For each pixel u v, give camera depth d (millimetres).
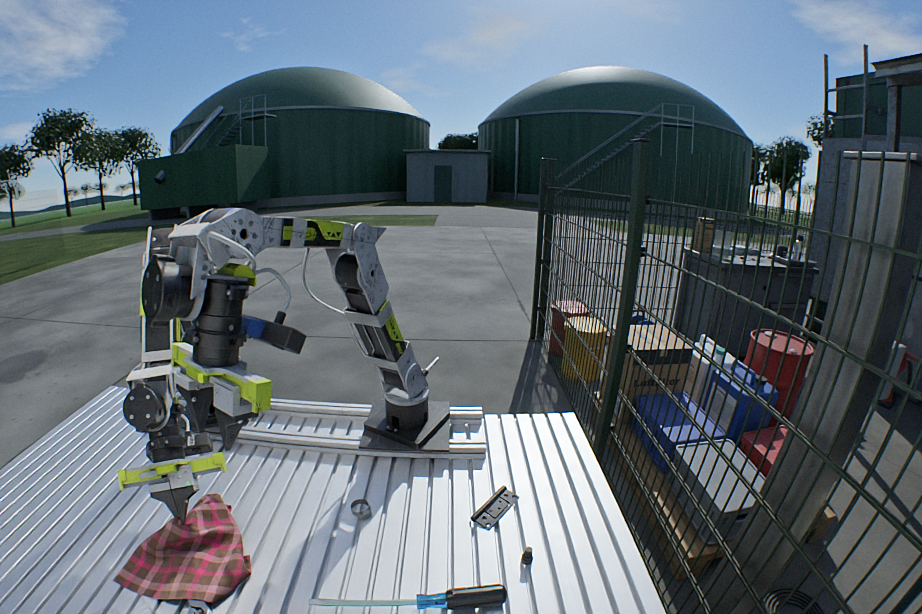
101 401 864
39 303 3970
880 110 2005
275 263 6204
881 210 427
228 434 393
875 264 448
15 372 2188
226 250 374
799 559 1019
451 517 642
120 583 398
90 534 464
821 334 578
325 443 778
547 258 2962
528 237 9102
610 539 560
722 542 766
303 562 517
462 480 722
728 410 1566
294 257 6672
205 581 431
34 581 341
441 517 629
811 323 586
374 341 707
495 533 605
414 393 788
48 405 1877
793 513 580
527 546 562
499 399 2397
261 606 437
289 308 4015
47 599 328
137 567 435
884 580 785
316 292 4596
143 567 438
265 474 703
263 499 651
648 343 1813
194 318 366
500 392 2479
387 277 5305
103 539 464
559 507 653
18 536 401
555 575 507
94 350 2756
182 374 426
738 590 680
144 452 705
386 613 444
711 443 888
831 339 551
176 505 481
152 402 474
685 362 1766
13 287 4807
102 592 373
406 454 782
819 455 521
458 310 4024
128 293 4490
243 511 601
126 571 421
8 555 363
